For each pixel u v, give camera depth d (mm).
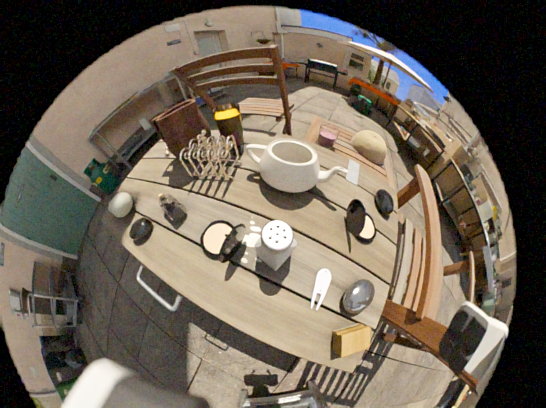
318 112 1125
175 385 712
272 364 714
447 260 652
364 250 255
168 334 787
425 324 116
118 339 798
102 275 917
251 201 291
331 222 271
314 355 229
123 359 761
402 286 348
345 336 195
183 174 326
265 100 535
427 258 155
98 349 788
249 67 159
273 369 708
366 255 253
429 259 149
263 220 281
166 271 279
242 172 308
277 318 248
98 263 950
